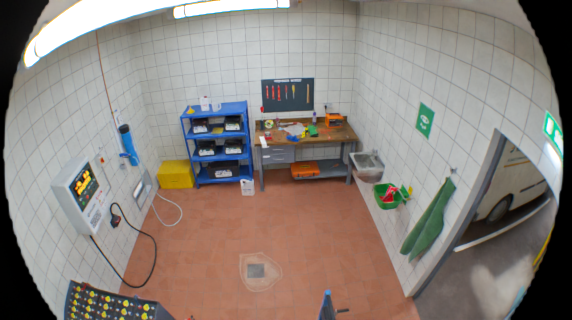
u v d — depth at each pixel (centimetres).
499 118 112.0
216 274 269.5
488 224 289.0
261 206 369.8
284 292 250.3
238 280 263.6
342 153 433.3
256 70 356.0
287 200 379.8
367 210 353.9
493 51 105.3
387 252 287.1
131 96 321.2
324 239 313.5
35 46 39.7
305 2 307.4
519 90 89.4
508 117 103.4
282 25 323.5
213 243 310.0
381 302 229.1
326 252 295.5
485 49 112.7
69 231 169.9
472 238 281.8
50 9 31.8
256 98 379.2
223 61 344.3
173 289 246.8
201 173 419.1
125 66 297.3
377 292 240.8
